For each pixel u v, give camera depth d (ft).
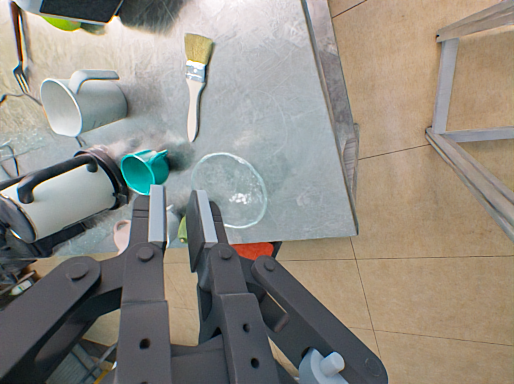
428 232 3.982
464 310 4.360
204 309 0.311
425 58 3.024
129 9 1.362
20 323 0.186
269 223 1.669
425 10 2.833
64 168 1.590
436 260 4.143
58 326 0.200
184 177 1.788
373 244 4.474
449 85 2.713
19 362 0.172
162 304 0.220
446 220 3.789
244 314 0.239
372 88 3.383
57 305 0.203
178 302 8.446
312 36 1.117
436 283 4.335
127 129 1.793
